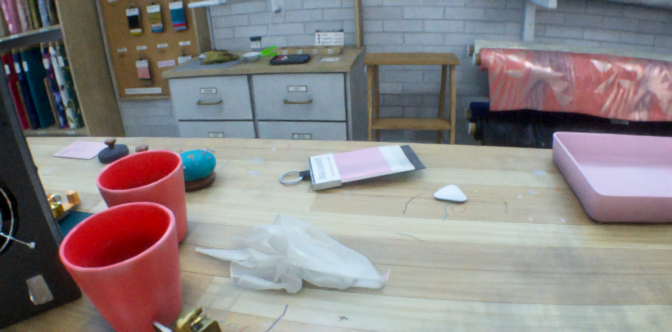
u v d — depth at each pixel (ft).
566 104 5.407
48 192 2.078
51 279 1.231
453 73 5.854
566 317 1.105
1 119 0.994
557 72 5.262
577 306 1.136
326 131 6.217
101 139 2.773
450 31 6.633
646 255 1.288
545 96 5.406
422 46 6.863
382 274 1.373
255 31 7.387
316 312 1.238
